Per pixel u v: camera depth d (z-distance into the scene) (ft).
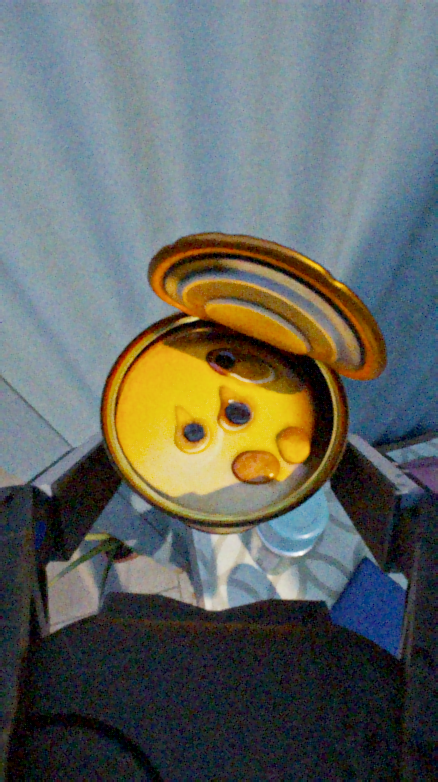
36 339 0.673
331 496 1.431
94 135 0.401
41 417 0.797
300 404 0.341
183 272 0.213
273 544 0.800
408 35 0.438
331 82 0.436
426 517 0.166
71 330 0.622
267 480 0.290
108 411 0.304
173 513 0.239
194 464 0.305
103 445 0.290
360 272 0.739
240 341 0.393
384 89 0.465
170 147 0.469
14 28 0.343
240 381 0.355
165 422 0.330
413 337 0.956
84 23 0.328
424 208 0.611
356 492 0.258
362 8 0.377
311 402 0.342
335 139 0.482
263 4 0.358
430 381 1.317
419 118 0.507
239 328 0.267
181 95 0.423
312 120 0.476
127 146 0.423
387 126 0.522
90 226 0.519
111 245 0.533
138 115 0.415
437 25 0.431
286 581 1.212
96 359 0.708
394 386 1.269
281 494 0.288
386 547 0.209
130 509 1.470
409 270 0.795
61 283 0.556
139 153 0.441
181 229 0.568
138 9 0.357
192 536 1.359
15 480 4.438
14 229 0.461
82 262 0.567
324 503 0.735
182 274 0.216
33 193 0.458
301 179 0.542
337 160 0.502
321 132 0.482
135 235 0.510
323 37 0.408
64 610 3.294
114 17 0.344
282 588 1.197
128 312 0.663
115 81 0.374
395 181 0.582
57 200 0.485
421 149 0.533
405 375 1.204
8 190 0.432
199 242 0.168
